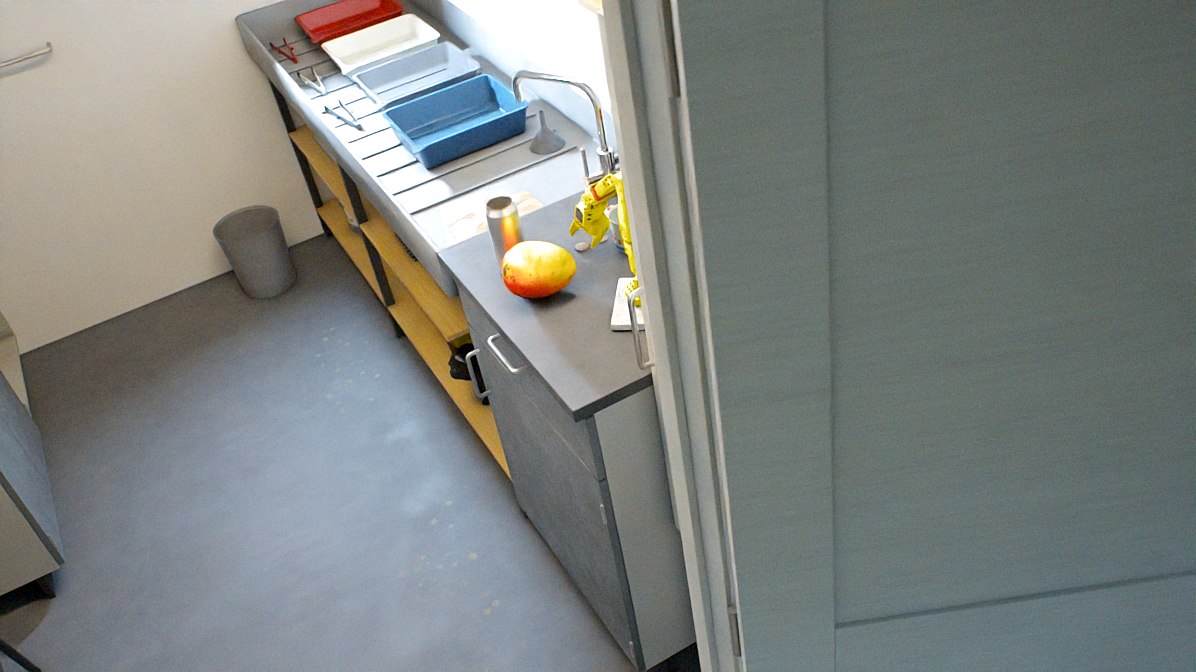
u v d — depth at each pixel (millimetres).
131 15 3573
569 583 2775
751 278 952
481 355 2512
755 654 1300
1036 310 1008
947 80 855
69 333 4011
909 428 1092
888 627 1285
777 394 1040
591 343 2052
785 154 877
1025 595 1278
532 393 2223
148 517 3195
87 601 2973
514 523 2962
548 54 2961
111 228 3892
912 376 1048
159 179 3888
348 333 3759
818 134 868
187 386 3661
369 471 3207
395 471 3190
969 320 1010
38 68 3517
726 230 918
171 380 3701
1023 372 1055
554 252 2134
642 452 2061
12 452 2950
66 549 3142
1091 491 1171
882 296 985
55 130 3637
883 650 1313
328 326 3809
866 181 907
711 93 839
